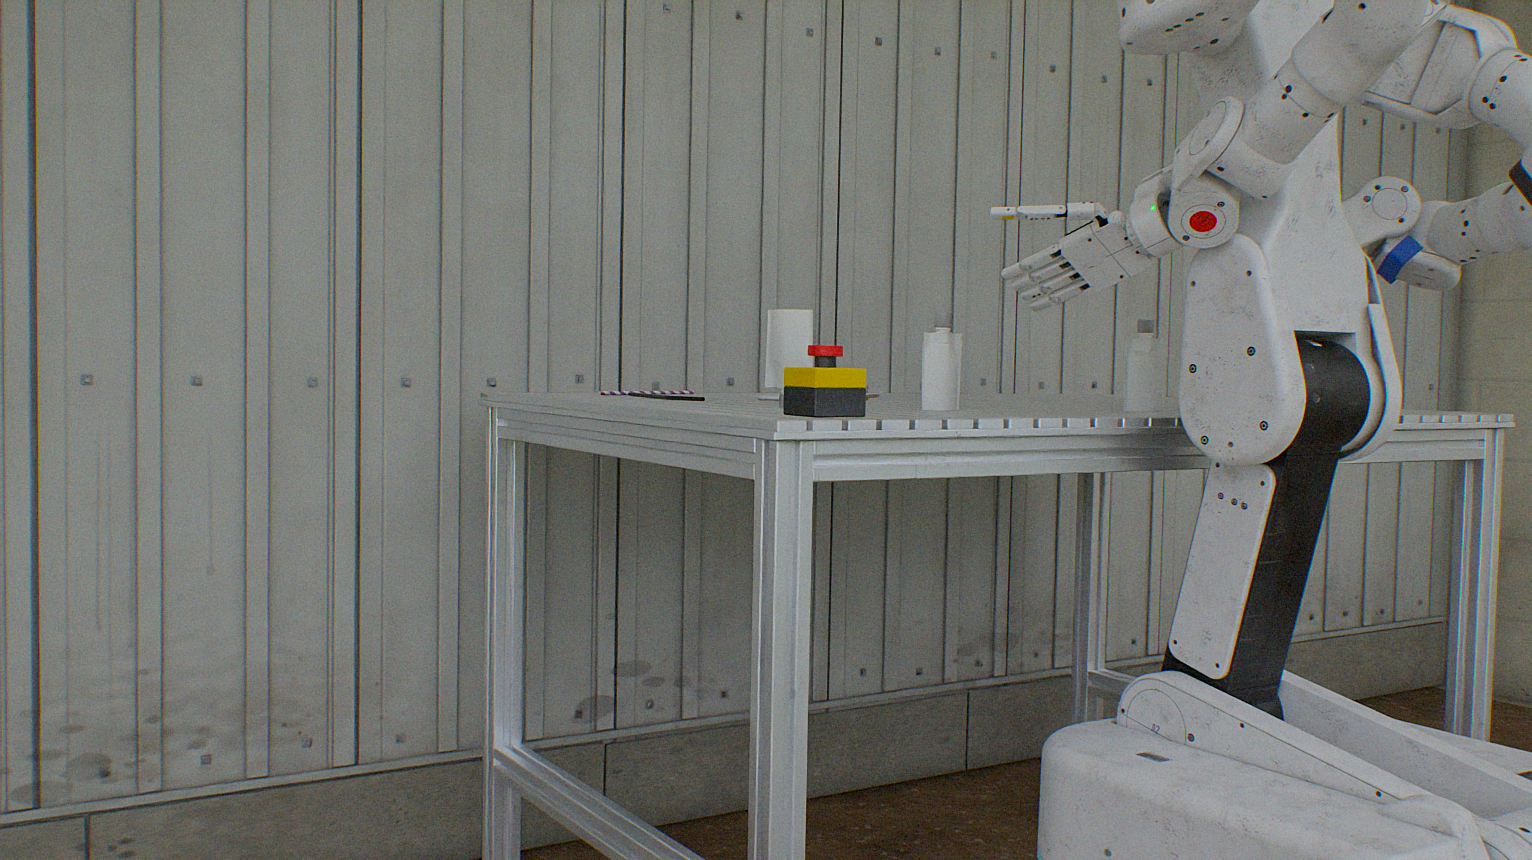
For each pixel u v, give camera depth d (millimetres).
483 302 2364
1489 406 3755
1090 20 3053
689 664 2602
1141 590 3229
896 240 2800
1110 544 3159
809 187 2694
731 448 1619
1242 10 1542
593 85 2448
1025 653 3051
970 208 2905
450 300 2326
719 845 2494
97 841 2085
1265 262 1649
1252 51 1679
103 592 2080
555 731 2475
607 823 1907
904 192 2804
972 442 1671
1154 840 1586
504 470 2242
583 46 2435
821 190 2709
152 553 2105
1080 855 1678
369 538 2284
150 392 2092
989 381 2957
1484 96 1739
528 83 2385
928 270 2856
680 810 2608
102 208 2052
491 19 2345
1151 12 1554
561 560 2464
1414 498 3757
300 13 2183
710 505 2617
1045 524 3062
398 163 2276
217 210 2135
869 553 2816
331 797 2265
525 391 2412
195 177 2116
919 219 2837
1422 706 3608
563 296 2440
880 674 2846
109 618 2086
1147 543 3233
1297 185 1692
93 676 2079
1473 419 2136
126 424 2084
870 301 2784
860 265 2767
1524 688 3688
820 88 2697
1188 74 3221
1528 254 3665
